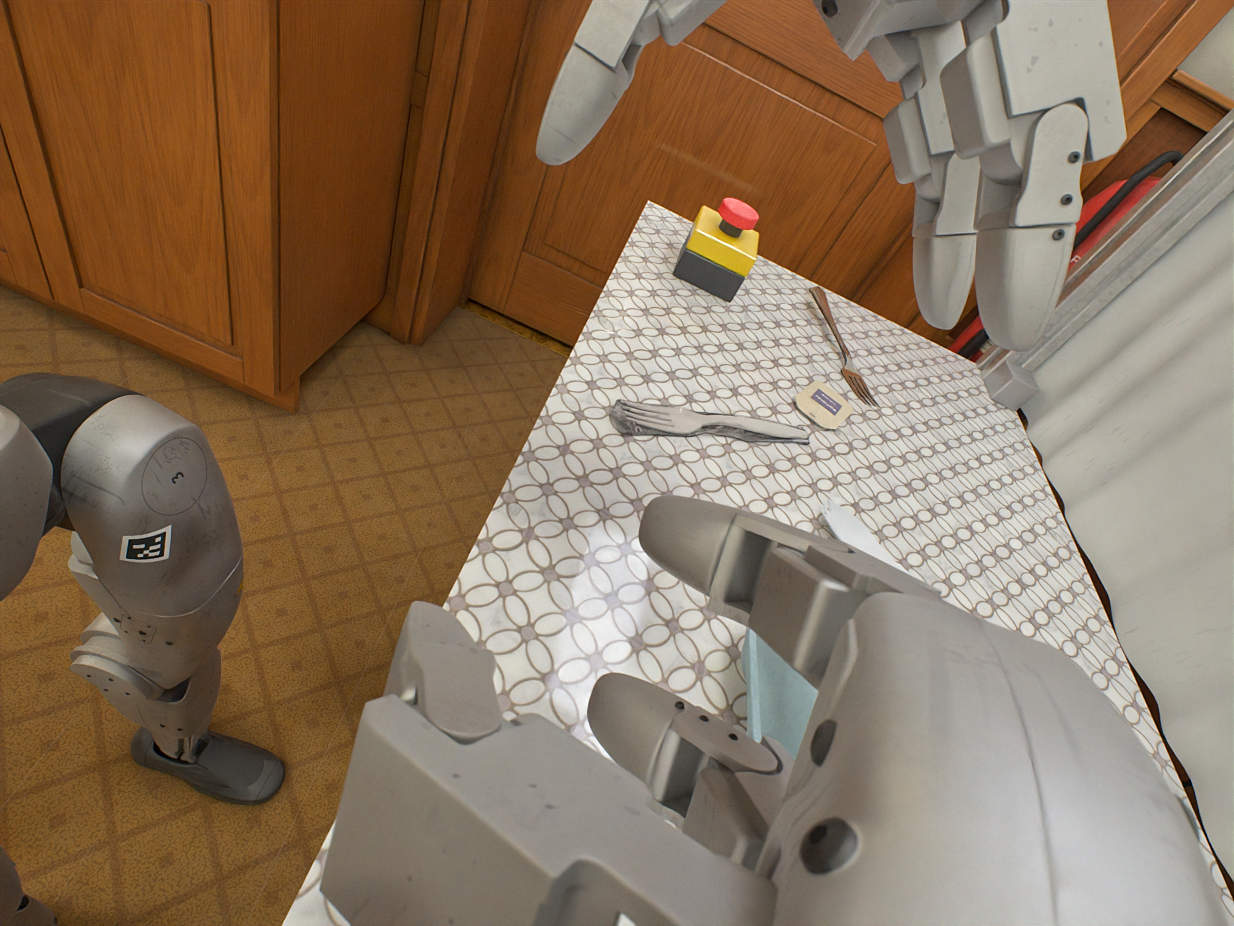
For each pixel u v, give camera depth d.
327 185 1.046
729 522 0.158
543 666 0.308
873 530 0.480
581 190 1.528
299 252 1.054
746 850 0.129
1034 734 0.067
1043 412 0.708
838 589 0.122
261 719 0.933
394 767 0.077
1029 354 0.733
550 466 0.399
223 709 0.923
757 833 0.131
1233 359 0.521
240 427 1.249
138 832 0.801
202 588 0.479
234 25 0.770
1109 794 0.060
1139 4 0.939
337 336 1.353
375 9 0.957
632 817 0.076
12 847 0.751
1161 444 0.546
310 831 0.867
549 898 0.064
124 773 0.834
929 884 0.053
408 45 1.101
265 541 1.114
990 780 0.061
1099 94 0.139
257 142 0.864
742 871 0.077
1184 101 0.951
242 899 0.796
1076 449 0.630
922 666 0.077
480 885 0.069
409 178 1.308
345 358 1.477
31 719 0.835
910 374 0.694
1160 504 0.528
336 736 0.955
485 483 1.386
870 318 0.758
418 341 1.584
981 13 0.156
